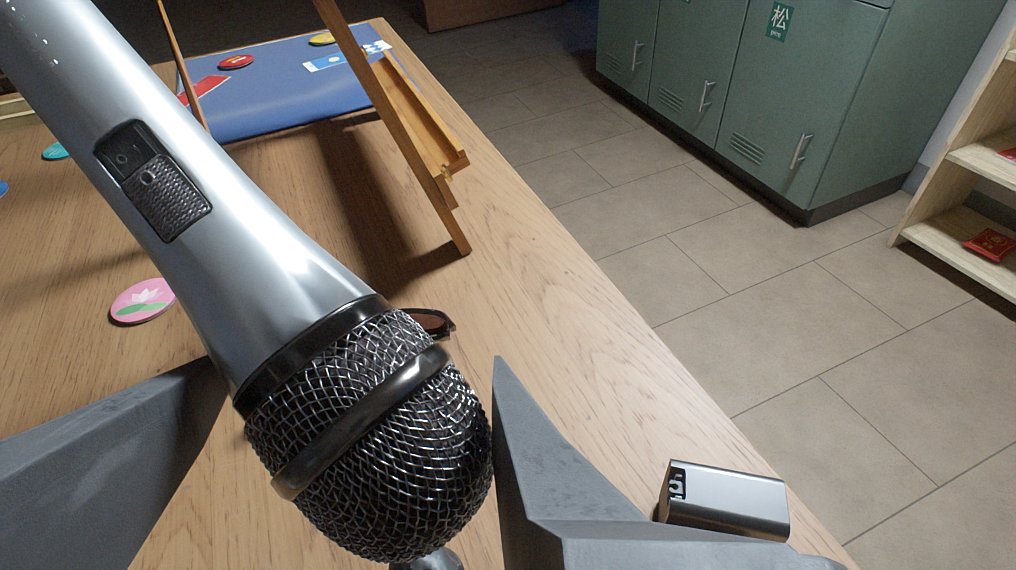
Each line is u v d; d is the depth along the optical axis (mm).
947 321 1348
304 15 3462
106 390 435
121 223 605
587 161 1993
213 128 731
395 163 659
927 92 1443
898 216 1648
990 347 1285
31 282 540
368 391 104
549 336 444
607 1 2110
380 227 567
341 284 116
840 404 1202
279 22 3393
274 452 108
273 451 103
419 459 102
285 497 106
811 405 1205
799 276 1494
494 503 347
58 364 459
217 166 120
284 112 756
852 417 1178
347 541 106
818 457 1118
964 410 1173
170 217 112
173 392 106
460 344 444
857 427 1160
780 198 1695
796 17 1378
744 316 1404
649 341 433
